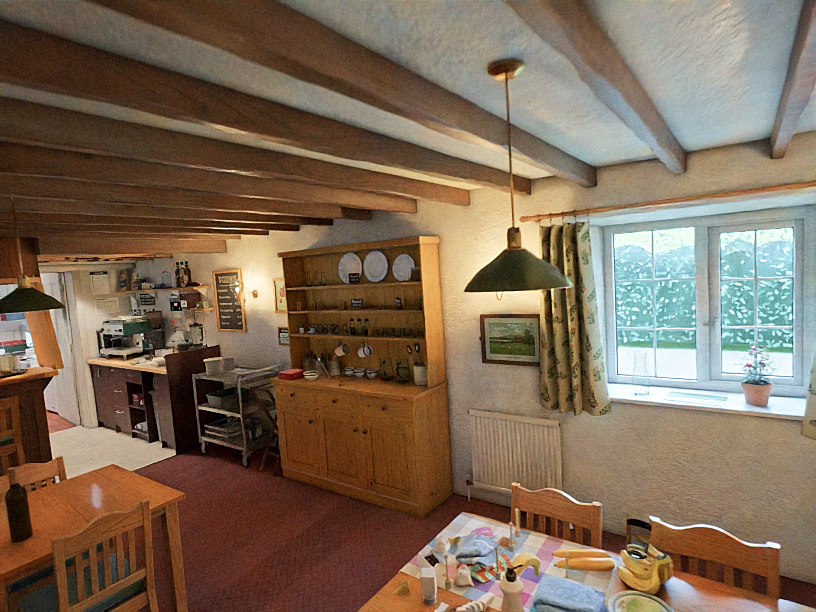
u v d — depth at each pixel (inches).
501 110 65.40
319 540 125.32
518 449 129.01
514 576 52.31
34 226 123.52
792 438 96.48
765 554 58.18
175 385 195.19
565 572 61.62
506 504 136.37
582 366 117.86
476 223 132.28
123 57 42.68
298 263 172.09
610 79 45.90
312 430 154.66
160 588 109.88
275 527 133.33
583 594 54.05
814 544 96.23
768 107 72.70
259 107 54.45
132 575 81.27
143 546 82.58
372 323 157.36
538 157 80.99
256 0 34.20
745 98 67.36
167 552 92.43
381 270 151.92
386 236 151.02
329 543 123.60
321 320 171.25
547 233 116.33
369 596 102.40
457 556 62.97
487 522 74.79
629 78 53.89
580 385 117.09
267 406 186.06
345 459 147.62
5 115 49.58
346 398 144.04
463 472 143.71
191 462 186.20
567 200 117.23
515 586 52.06
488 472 135.25
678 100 65.91
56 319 252.87
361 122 66.60
